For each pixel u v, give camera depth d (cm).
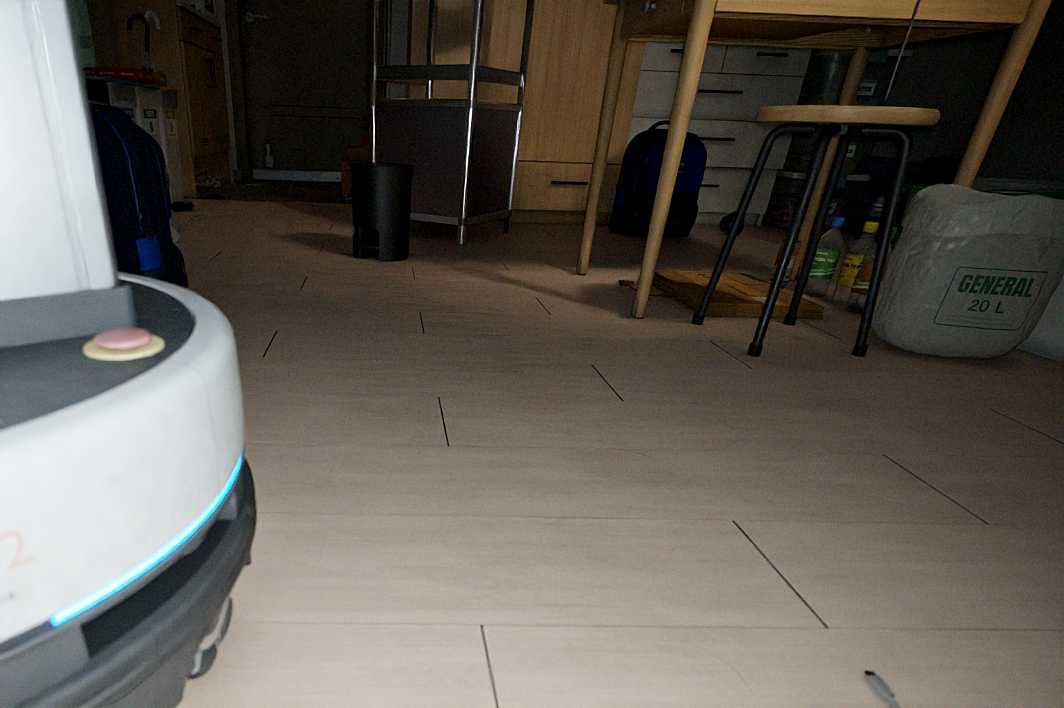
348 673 52.5
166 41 335.0
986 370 128.9
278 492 77.7
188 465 39.1
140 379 37.3
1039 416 107.8
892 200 122.6
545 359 126.0
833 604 62.4
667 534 72.4
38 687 34.2
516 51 272.4
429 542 69.4
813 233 143.8
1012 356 138.0
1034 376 126.5
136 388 36.2
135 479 35.0
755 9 126.8
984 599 63.9
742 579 65.5
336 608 59.5
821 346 140.0
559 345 134.5
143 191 126.8
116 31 332.4
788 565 67.9
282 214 306.1
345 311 153.0
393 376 114.7
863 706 51.3
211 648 51.4
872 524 75.7
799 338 145.1
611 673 53.5
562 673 53.3
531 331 143.1
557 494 79.5
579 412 102.8
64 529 31.9
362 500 76.7
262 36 425.3
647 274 150.4
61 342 43.2
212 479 42.5
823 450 93.3
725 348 136.4
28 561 30.8
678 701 51.1
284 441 90.1
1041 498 82.6
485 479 82.3
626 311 161.8
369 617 58.6
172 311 50.9
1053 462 92.2
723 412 104.8
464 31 268.6
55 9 37.4
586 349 132.6
